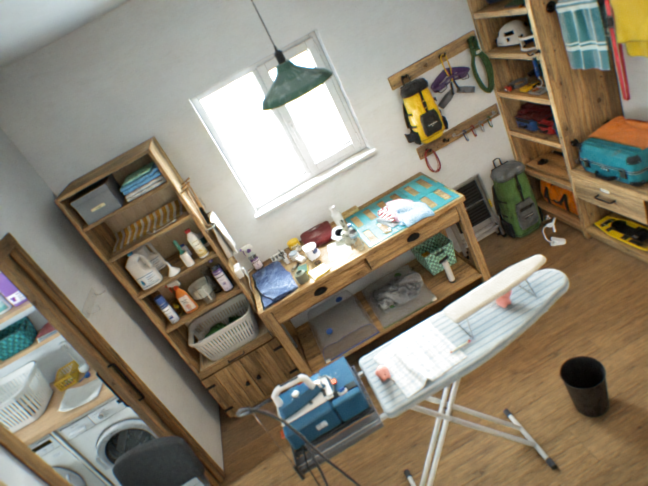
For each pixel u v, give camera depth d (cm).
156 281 325.5
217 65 323.4
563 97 320.2
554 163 384.8
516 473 249.8
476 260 352.8
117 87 312.8
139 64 311.3
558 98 319.5
